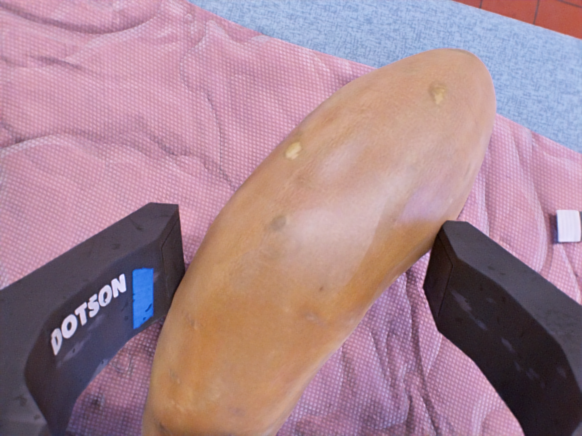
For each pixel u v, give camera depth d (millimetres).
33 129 156
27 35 157
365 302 115
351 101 119
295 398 122
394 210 109
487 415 162
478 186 165
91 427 153
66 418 90
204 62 161
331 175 111
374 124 113
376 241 109
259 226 109
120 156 158
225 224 118
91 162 157
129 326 111
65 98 157
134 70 159
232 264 109
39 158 156
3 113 156
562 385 80
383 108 114
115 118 158
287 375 114
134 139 158
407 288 162
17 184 155
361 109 116
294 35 164
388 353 161
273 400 115
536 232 166
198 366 112
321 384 159
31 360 75
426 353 161
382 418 159
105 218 157
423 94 116
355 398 159
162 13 161
